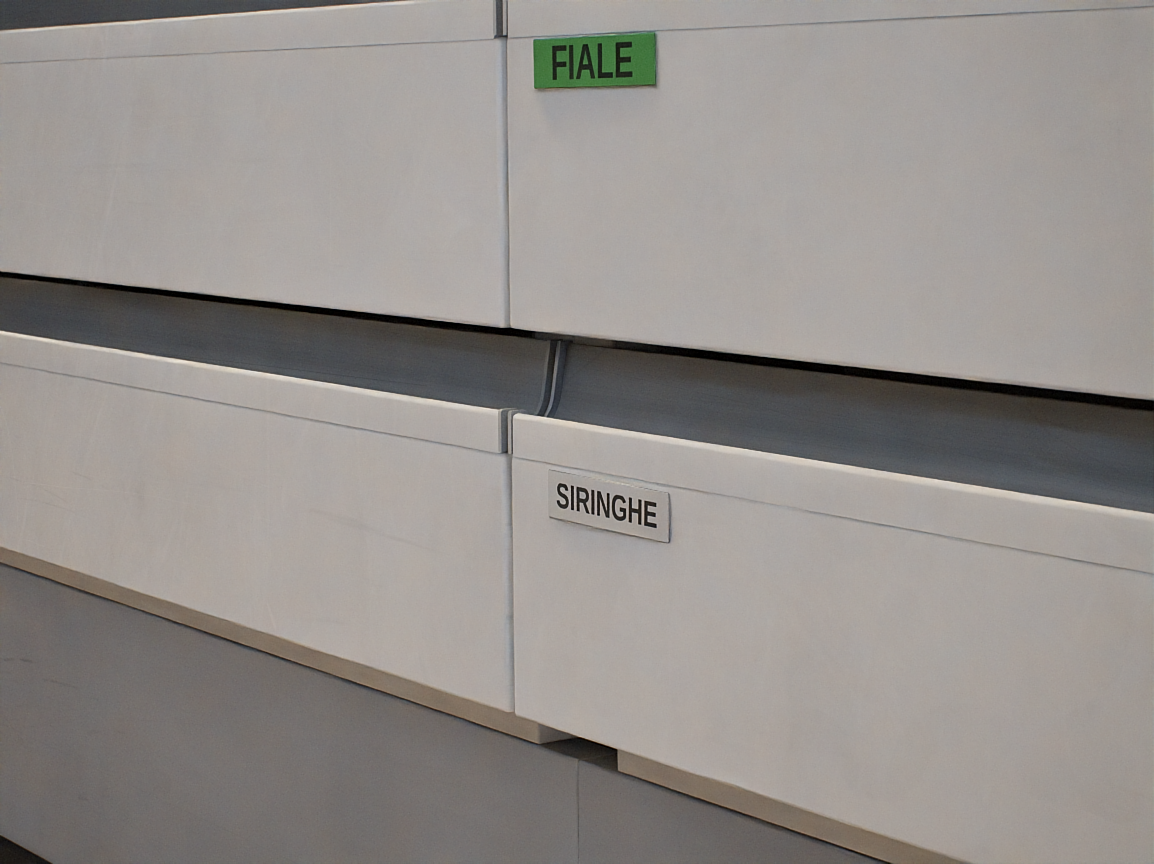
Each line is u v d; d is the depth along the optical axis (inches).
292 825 32.94
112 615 36.84
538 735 28.22
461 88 26.95
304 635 30.57
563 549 26.07
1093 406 21.00
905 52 21.48
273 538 31.01
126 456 34.13
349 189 28.96
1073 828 20.58
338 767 31.86
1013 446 21.67
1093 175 19.88
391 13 27.96
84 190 34.57
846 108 22.12
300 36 29.59
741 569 23.76
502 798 28.90
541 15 25.68
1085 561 20.28
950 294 21.26
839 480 22.56
